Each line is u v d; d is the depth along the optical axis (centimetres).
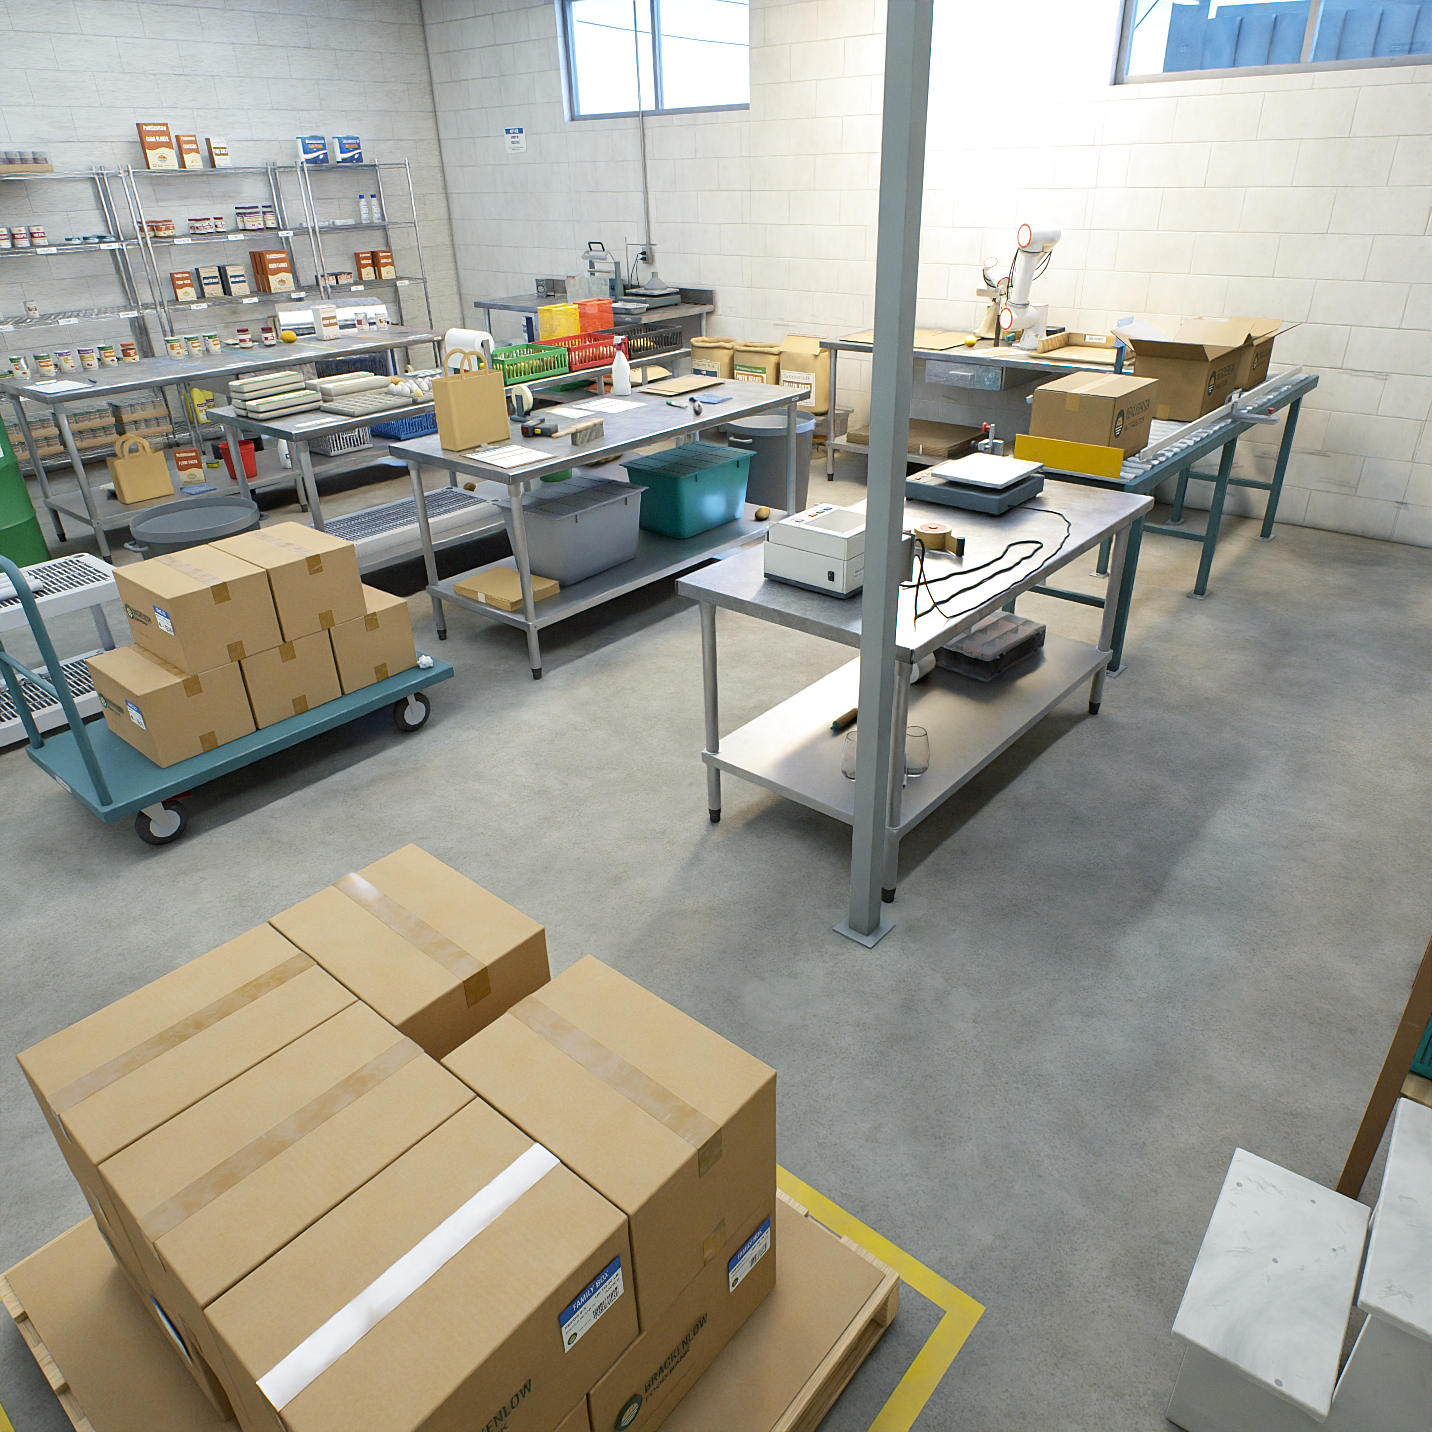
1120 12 521.1
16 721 370.0
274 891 295.3
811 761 302.7
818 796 286.0
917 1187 205.2
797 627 260.7
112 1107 148.1
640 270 785.2
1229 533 546.0
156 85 709.3
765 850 306.6
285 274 783.3
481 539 569.9
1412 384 497.4
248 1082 151.5
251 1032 160.3
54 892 297.6
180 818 317.6
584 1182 135.2
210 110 738.7
